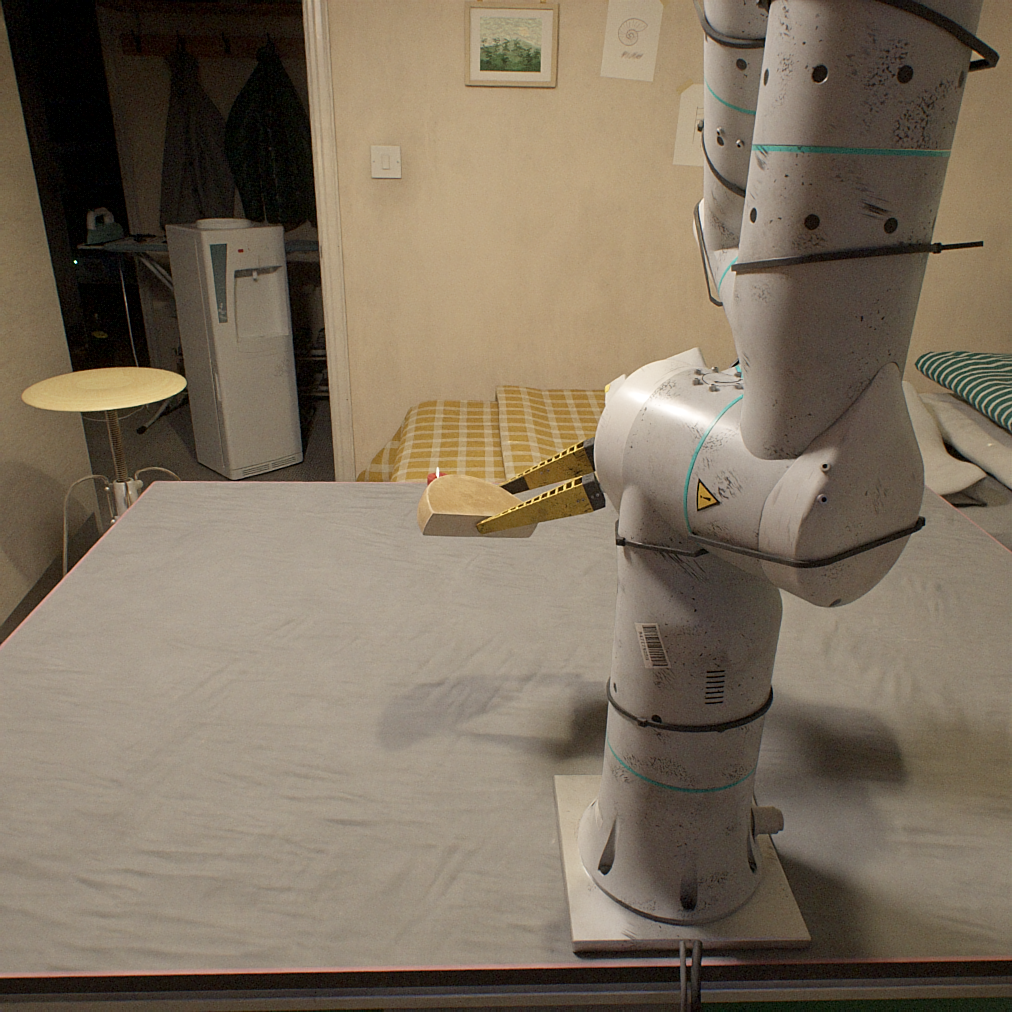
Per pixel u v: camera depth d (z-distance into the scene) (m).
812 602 0.514
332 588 1.190
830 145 0.431
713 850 0.672
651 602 0.605
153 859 0.744
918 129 0.424
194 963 0.652
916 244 0.453
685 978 0.626
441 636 1.082
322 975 0.649
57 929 0.677
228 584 1.195
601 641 1.078
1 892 0.709
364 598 1.166
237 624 1.099
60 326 2.559
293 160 4.148
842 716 0.946
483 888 0.722
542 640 1.077
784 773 0.859
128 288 7.598
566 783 0.822
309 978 0.650
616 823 0.697
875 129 0.423
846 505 0.482
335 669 1.011
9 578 2.191
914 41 0.407
